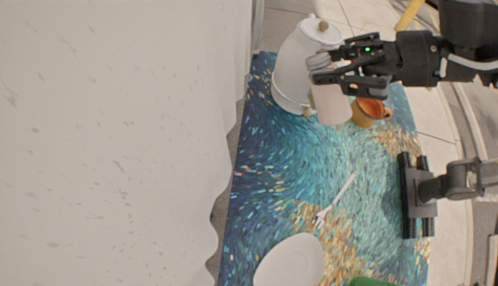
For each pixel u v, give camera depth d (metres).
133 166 0.104
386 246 0.397
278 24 1.884
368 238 0.407
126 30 0.060
